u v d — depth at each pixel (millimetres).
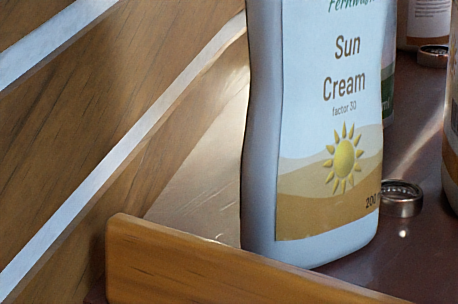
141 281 441
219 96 659
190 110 600
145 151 529
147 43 519
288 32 451
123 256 444
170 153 570
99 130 466
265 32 457
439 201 546
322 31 455
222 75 662
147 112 540
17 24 380
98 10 465
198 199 551
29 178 400
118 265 447
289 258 474
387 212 530
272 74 460
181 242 428
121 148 507
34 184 404
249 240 483
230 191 559
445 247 502
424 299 460
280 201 468
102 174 485
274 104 463
